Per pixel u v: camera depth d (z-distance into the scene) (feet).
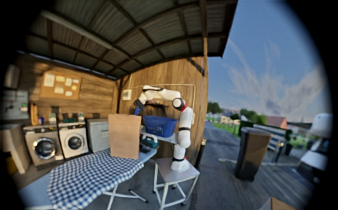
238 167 3.873
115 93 7.723
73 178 0.644
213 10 1.362
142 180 3.857
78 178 0.709
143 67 6.003
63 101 3.170
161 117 5.139
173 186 3.462
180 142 2.080
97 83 5.841
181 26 2.674
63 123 2.713
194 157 4.666
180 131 2.255
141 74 6.096
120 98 7.304
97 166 1.223
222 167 5.294
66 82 3.062
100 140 5.439
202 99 4.363
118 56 4.822
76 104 4.304
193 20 2.176
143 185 3.488
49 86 1.894
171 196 2.966
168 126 3.807
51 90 2.099
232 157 6.742
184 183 3.937
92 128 4.716
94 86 5.627
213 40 3.263
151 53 5.180
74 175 0.707
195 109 4.566
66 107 3.660
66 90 3.224
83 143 3.912
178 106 2.154
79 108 4.625
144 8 1.567
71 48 2.004
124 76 7.051
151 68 5.674
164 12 1.680
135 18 2.015
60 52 1.739
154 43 4.051
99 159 1.466
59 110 2.944
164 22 2.448
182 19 2.140
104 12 1.187
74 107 4.165
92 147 4.808
